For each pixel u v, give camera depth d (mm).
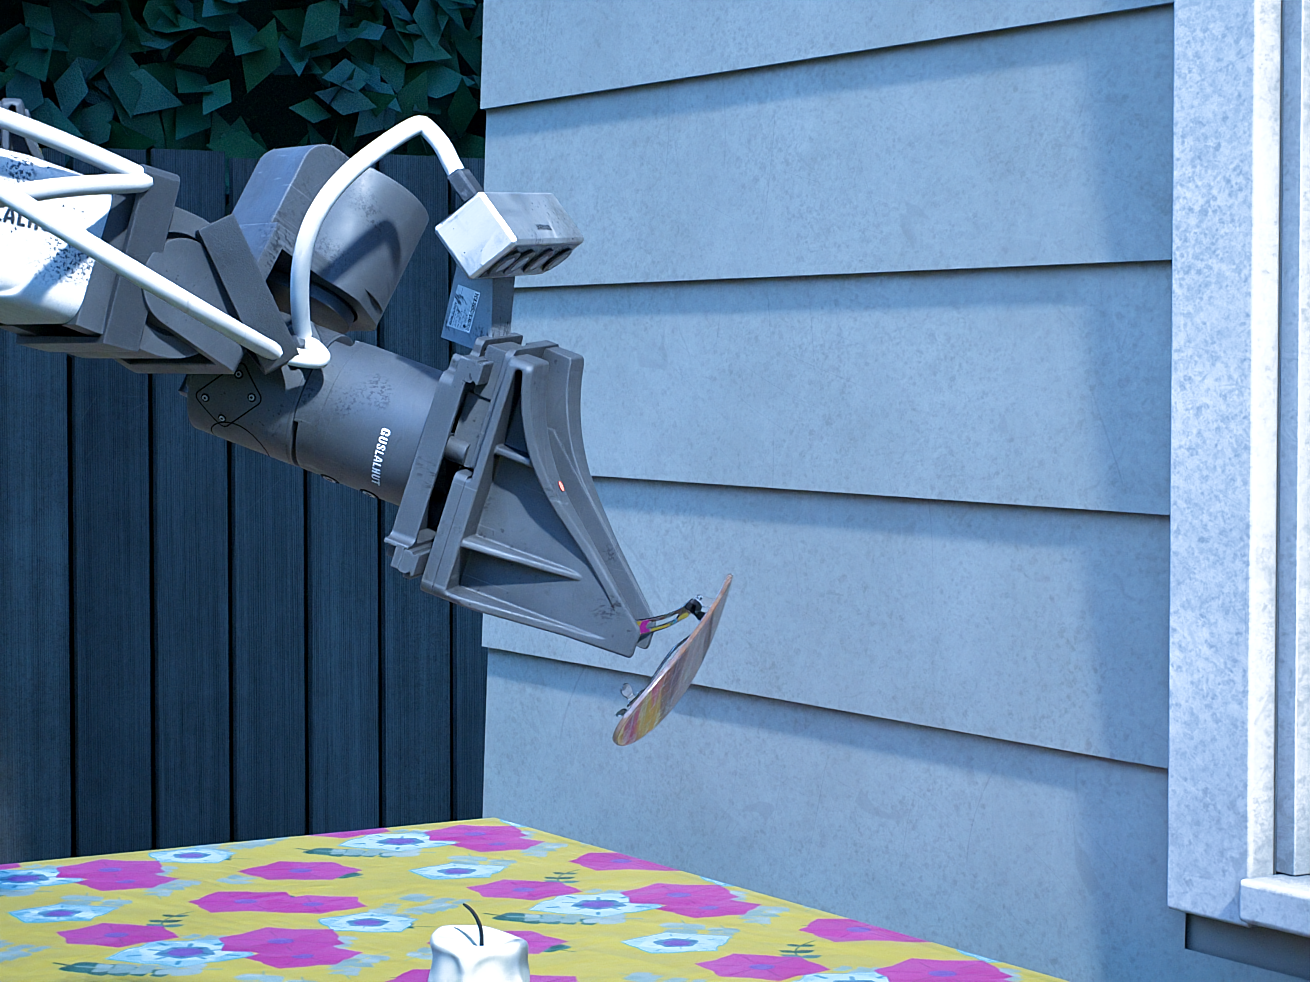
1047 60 1784
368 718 5416
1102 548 1751
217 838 5263
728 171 2089
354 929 1830
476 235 1096
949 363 1873
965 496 1856
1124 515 1734
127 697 5161
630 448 2210
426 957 1744
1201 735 1653
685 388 2145
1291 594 1617
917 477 1900
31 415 5047
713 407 2112
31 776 5071
